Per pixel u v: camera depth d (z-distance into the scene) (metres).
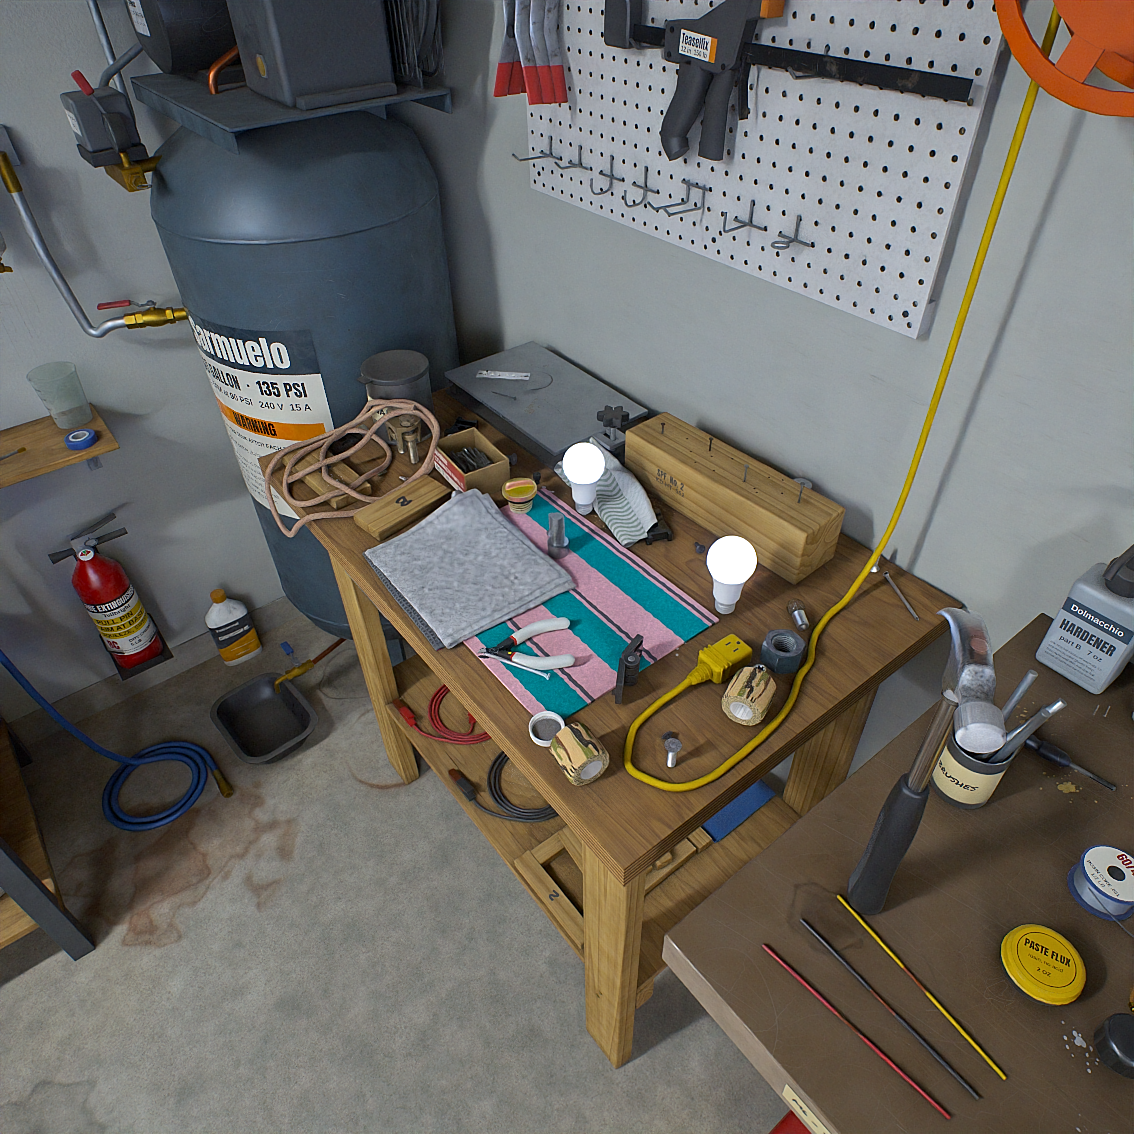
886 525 1.118
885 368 1.013
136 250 1.614
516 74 1.210
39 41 1.365
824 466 1.162
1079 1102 0.598
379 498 1.238
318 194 1.289
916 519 1.073
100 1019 1.540
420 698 1.729
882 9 0.811
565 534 1.180
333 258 1.338
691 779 0.869
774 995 0.658
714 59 0.947
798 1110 0.625
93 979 1.595
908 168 0.858
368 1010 1.543
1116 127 0.720
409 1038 1.505
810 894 0.721
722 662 0.955
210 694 2.137
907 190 0.869
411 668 1.793
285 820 1.852
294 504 1.247
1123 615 0.815
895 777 0.810
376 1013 1.538
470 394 1.428
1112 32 0.588
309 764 1.965
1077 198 0.767
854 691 0.961
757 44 0.908
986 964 0.673
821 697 0.949
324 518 1.226
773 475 1.135
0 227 1.461
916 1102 0.600
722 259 1.117
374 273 1.389
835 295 0.997
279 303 1.365
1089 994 0.654
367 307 1.415
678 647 1.013
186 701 2.121
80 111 1.228
